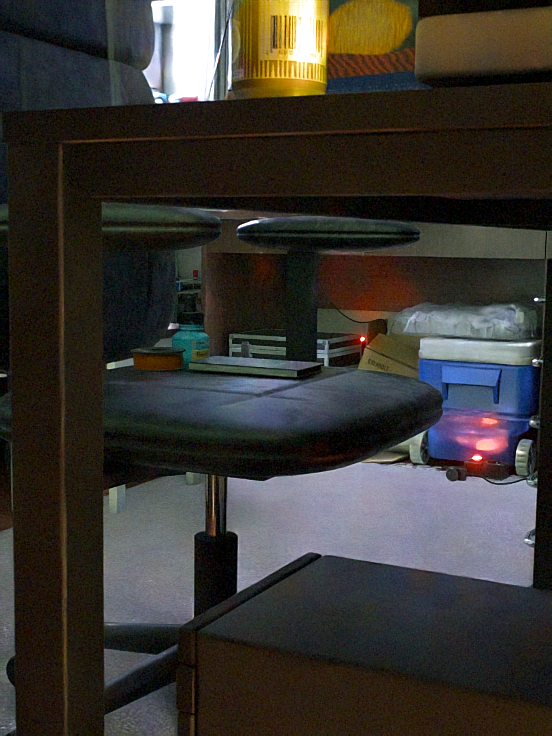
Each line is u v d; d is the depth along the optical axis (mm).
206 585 1338
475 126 488
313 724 625
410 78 672
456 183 502
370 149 520
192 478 2763
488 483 2841
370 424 1129
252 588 737
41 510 625
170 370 1328
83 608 641
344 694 613
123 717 1419
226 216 3303
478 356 2951
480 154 496
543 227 1674
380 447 1149
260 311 3748
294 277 1583
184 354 1404
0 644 1667
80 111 584
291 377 1272
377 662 611
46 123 596
